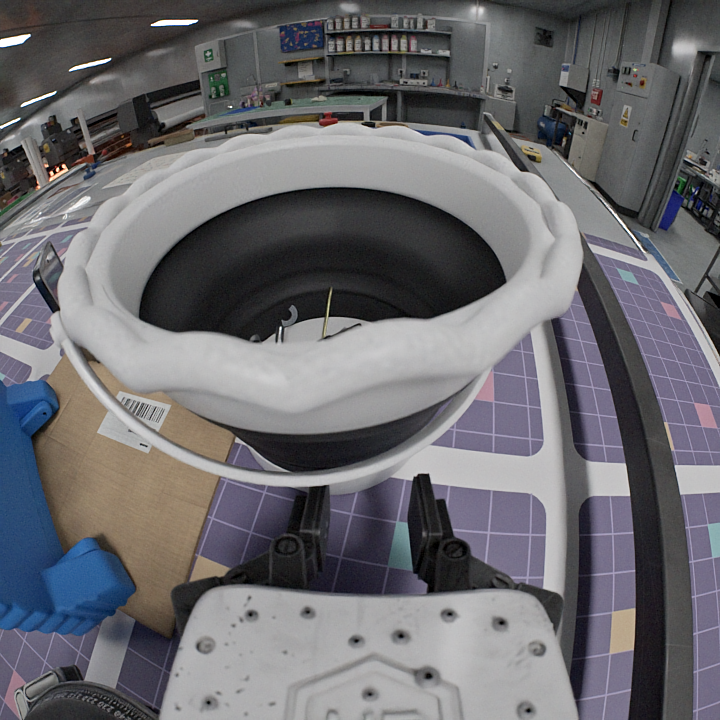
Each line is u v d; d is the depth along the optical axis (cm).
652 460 14.2
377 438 15.3
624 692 10.3
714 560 14.7
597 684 11.4
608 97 293.8
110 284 9.7
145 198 14.4
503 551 19.3
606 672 11.8
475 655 5.6
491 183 16.0
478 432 25.7
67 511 19.0
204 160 17.6
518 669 5.0
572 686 11.8
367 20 264.4
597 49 282.4
